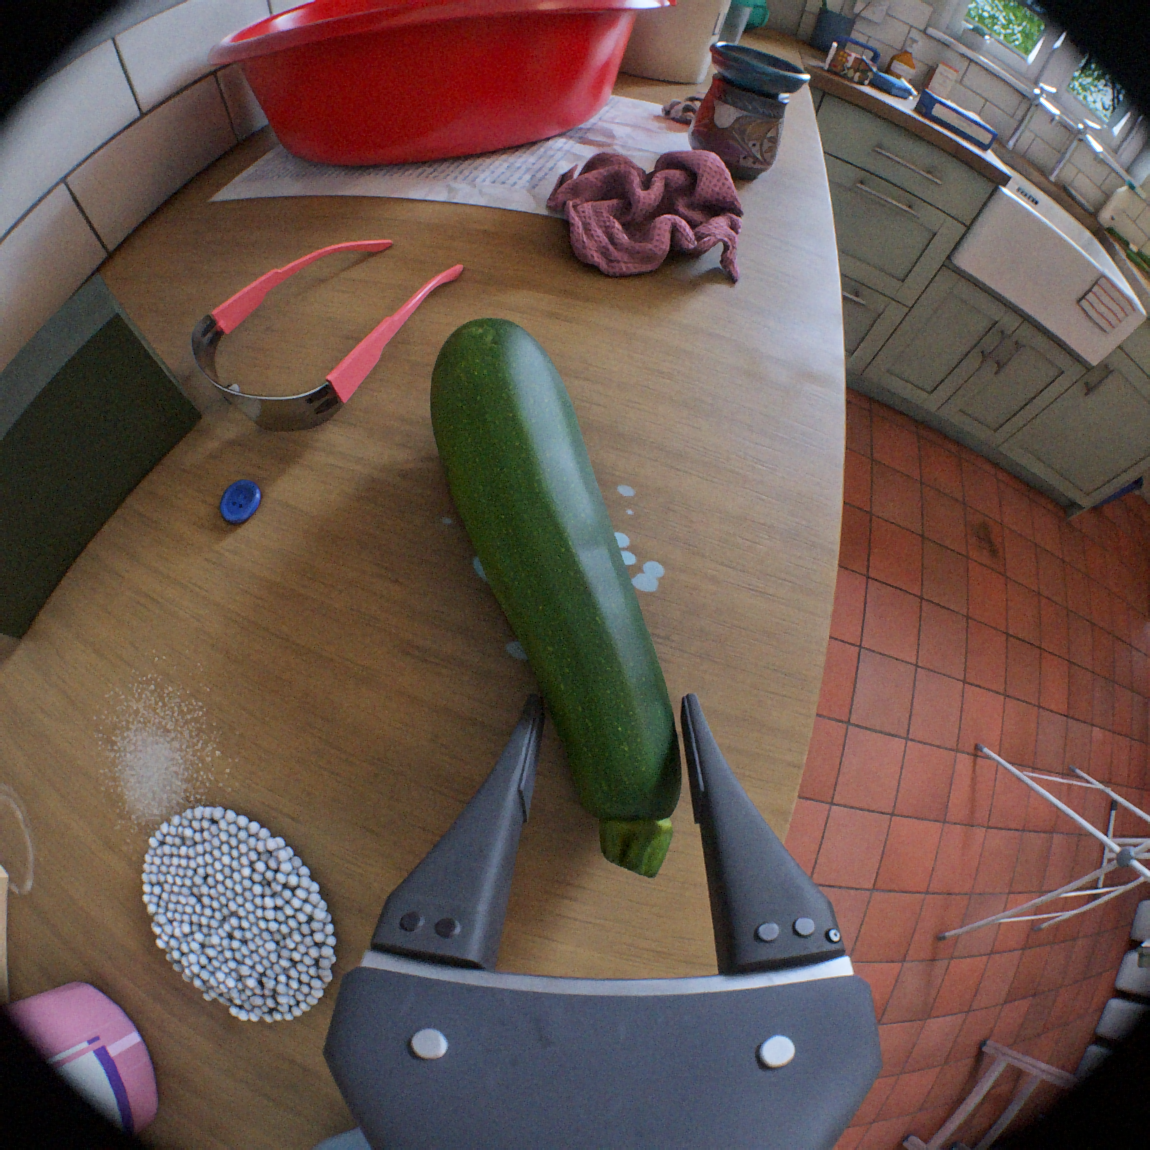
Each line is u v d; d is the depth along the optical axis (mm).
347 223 262
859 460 1320
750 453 213
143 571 174
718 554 195
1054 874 892
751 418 220
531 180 285
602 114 344
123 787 141
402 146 260
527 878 149
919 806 986
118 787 141
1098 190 643
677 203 252
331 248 225
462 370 154
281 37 145
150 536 180
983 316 924
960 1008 756
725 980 68
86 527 169
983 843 946
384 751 161
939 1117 583
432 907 82
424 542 188
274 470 195
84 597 167
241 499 187
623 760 132
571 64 234
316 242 254
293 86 197
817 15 681
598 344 229
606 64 256
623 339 231
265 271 243
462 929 78
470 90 226
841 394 232
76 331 123
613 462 206
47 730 142
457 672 173
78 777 138
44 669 151
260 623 172
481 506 151
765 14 599
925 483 1320
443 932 76
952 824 968
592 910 147
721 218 243
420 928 77
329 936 130
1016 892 884
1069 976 732
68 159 160
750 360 234
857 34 684
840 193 835
